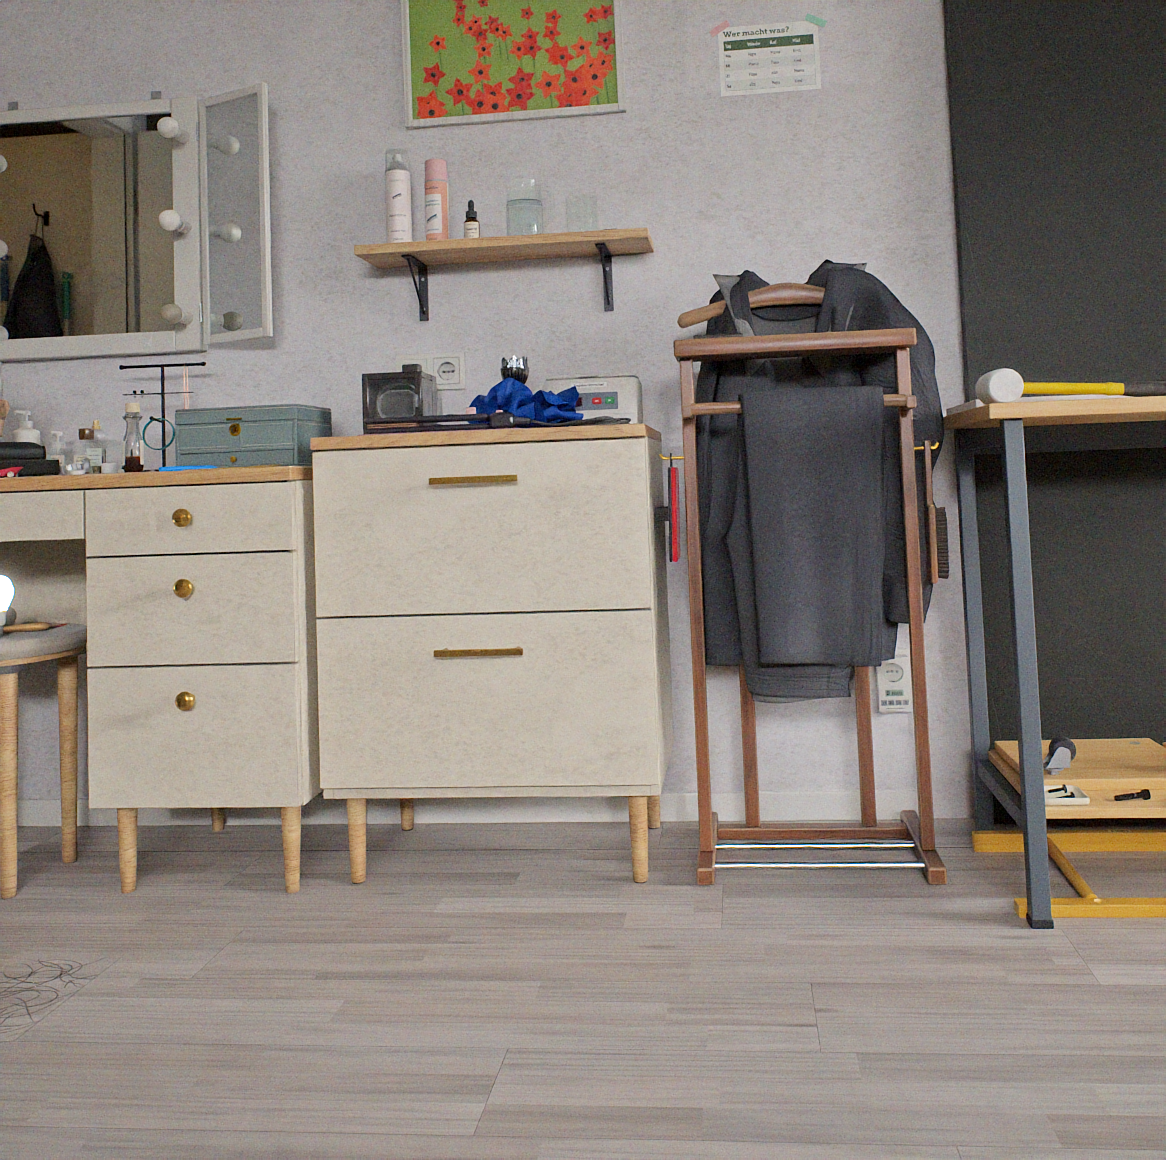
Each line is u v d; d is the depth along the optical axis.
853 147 2.411
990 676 2.258
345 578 2.041
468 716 2.005
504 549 2.014
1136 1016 1.464
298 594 2.028
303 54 2.549
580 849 2.211
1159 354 2.257
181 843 2.346
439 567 2.025
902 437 2.068
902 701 2.289
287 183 2.538
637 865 2.012
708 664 2.167
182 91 2.575
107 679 2.036
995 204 2.305
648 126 2.459
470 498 2.025
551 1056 1.419
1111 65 2.296
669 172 2.449
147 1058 1.453
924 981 1.587
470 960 1.715
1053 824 2.253
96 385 2.560
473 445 2.050
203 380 2.534
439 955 1.737
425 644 2.020
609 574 1.992
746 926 1.803
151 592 2.036
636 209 2.452
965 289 2.303
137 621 2.036
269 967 1.717
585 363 2.446
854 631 1.948
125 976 1.705
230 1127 1.287
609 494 2.000
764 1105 1.291
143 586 2.038
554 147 2.478
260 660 2.009
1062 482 2.263
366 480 2.047
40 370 2.575
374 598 2.034
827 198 2.411
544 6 2.489
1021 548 1.782
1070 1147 1.190
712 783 2.372
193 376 2.537
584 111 2.457
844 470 1.972
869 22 2.421
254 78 2.559
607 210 2.459
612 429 2.001
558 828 2.350
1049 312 2.283
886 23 2.417
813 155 2.419
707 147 2.443
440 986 1.629
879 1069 1.359
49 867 2.225
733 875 2.035
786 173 2.423
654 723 1.971
